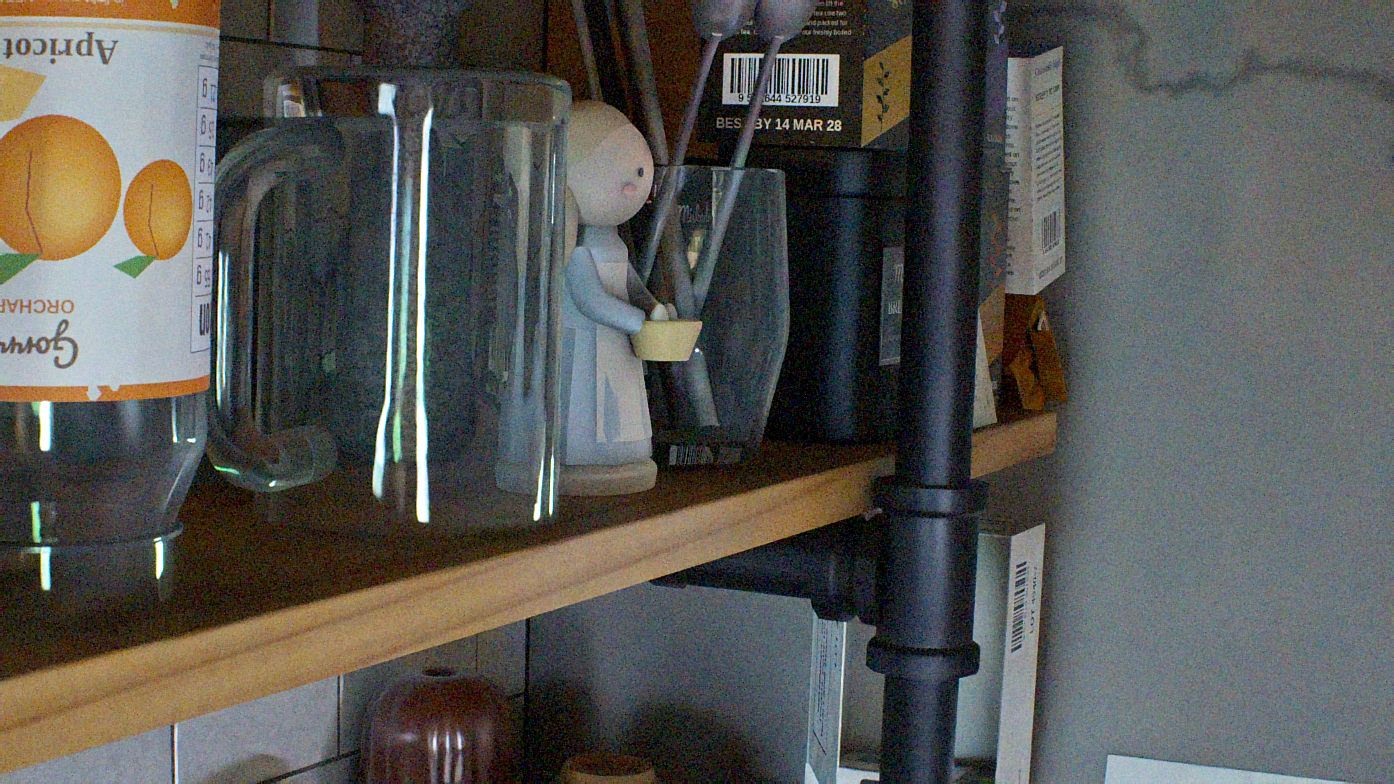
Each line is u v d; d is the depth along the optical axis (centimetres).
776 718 114.2
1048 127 100.8
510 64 114.3
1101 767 106.7
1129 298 104.5
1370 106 98.7
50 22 44.5
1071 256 105.7
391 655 52.8
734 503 69.8
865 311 83.6
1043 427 99.0
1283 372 101.5
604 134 68.5
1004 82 98.1
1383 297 99.1
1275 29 100.4
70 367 45.4
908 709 79.2
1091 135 104.8
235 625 47.3
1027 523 101.8
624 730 118.2
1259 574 102.6
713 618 115.4
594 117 68.7
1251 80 101.1
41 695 41.7
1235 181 101.8
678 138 73.3
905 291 78.6
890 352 85.4
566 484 68.4
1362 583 100.4
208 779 95.6
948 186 77.3
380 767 101.6
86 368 45.5
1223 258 102.4
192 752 94.5
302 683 49.6
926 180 77.5
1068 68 105.0
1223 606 103.5
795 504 74.2
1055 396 104.0
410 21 74.1
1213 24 101.7
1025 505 107.6
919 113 77.6
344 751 105.2
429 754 100.5
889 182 84.1
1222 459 103.1
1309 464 101.2
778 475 74.9
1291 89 100.3
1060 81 102.4
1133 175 104.0
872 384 84.3
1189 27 102.2
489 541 59.2
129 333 46.1
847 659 106.2
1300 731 102.2
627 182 68.7
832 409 84.1
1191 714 104.5
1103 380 105.4
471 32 110.6
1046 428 99.5
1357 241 99.5
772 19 71.2
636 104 81.1
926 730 79.1
